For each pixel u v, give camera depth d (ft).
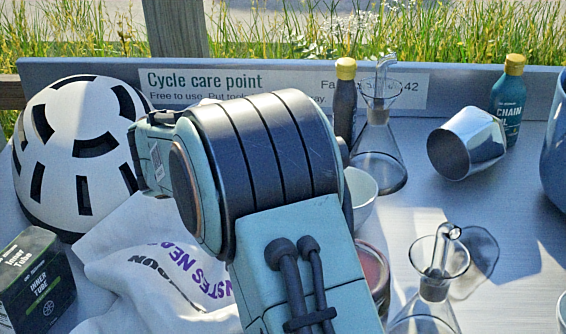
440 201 2.728
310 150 0.885
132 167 2.508
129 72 3.169
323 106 3.216
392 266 2.444
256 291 0.831
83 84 2.731
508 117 2.896
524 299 2.302
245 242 0.838
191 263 2.330
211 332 2.010
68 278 2.265
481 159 2.694
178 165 0.898
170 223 2.529
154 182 1.487
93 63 3.150
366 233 2.586
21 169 2.550
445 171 2.847
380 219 2.648
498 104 2.860
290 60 3.113
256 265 0.830
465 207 2.695
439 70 3.055
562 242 2.522
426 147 2.839
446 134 2.890
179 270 2.307
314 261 0.829
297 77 3.127
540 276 2.386
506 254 2.479
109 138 2.571
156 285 2.092
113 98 2.677
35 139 2.533
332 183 0.899
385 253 2.498
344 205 0.995
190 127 0.884
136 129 1.546
